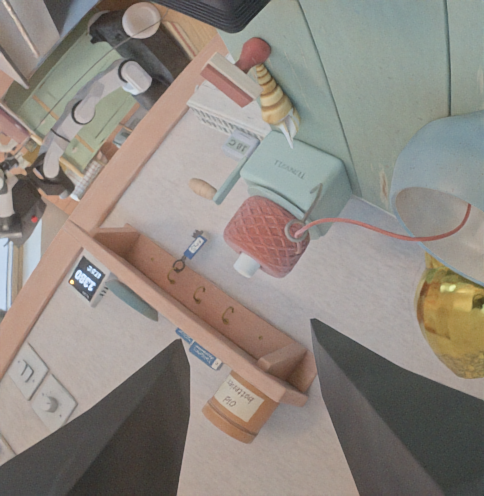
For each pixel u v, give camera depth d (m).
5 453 0.791
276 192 0.544
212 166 0.890
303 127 0.523
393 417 0.064
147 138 0.959
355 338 0.683
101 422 0.078
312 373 0.672
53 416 0.799
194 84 0.973
